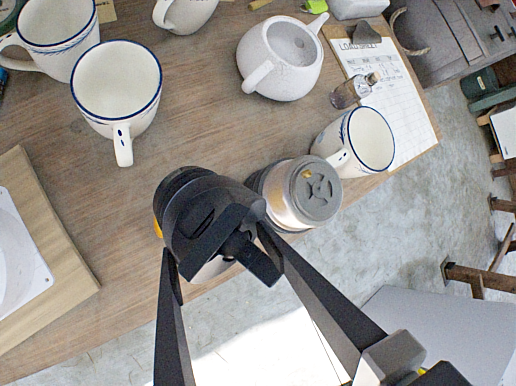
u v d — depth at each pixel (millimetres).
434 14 505
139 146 328
